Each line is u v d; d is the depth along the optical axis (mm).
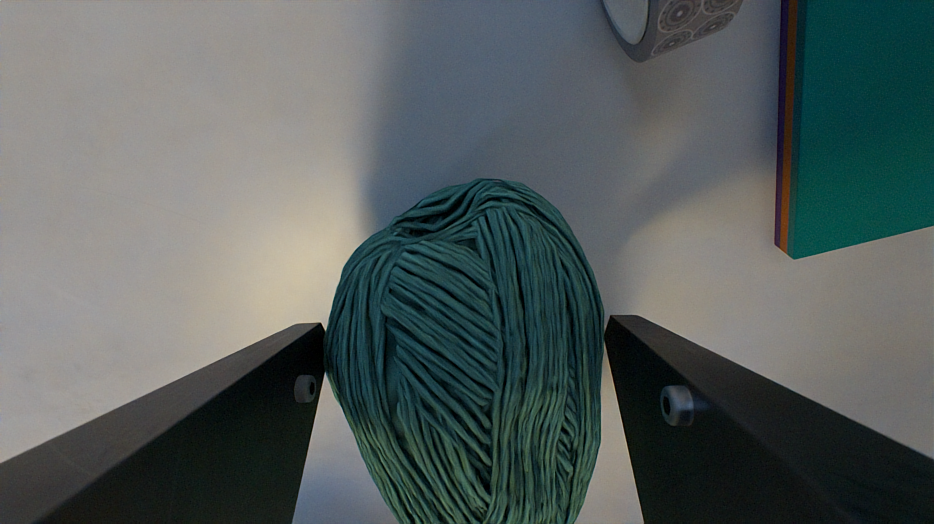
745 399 64
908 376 170
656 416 85
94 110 124
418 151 129
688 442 72
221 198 136
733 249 144
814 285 150
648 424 90
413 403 98
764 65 117
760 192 134
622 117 124
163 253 146
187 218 140
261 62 117
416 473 107
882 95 111
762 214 138
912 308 155
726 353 165
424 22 113
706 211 137
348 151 129
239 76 119
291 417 100
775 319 157
